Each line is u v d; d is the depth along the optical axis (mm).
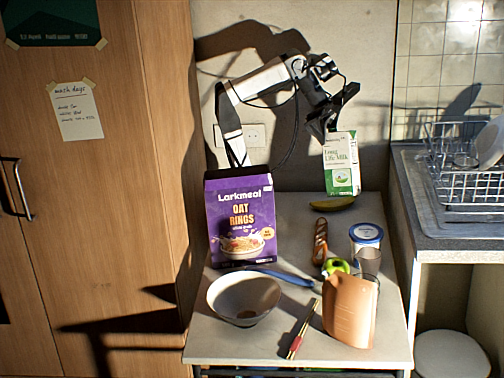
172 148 1602
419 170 1863
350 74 1929
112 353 1767
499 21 1799
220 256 1750
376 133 2021
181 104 1715
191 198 1843
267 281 1591
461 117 1957
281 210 2032
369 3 1815
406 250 1690
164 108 1520
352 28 1857
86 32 1295
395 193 1911
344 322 1447
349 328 1445
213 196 1651
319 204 1996
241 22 1877
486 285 2056
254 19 1869
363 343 1456
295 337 1499
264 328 1546
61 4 1270
